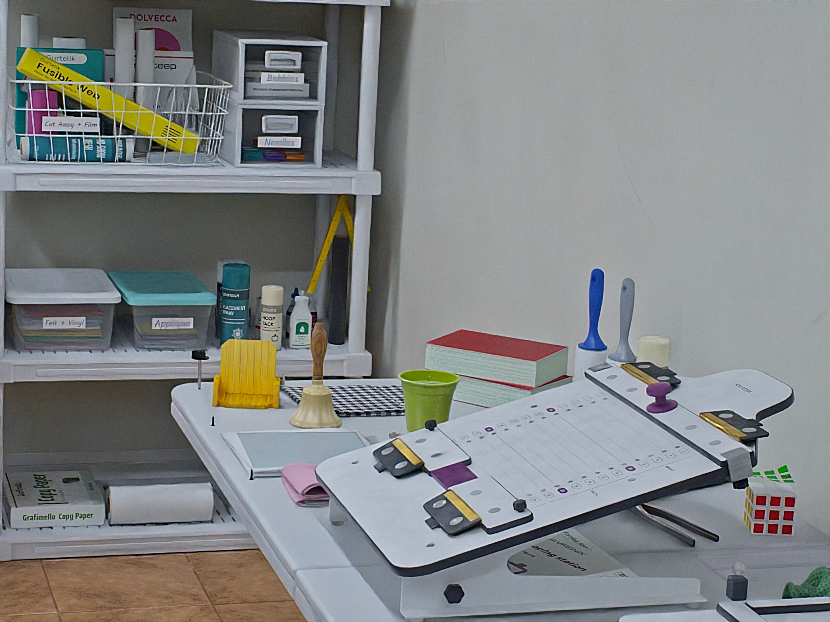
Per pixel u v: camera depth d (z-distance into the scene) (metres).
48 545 4.548
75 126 4.384
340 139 5.041
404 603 2.231
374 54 4.534
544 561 2.436
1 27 4.280
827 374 2.714
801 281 2.783
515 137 3.909
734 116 2.980
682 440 2.357
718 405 2.451
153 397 5.043
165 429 5.071
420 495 2.378
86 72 4.575
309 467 2.699
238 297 4.603
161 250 4.967
